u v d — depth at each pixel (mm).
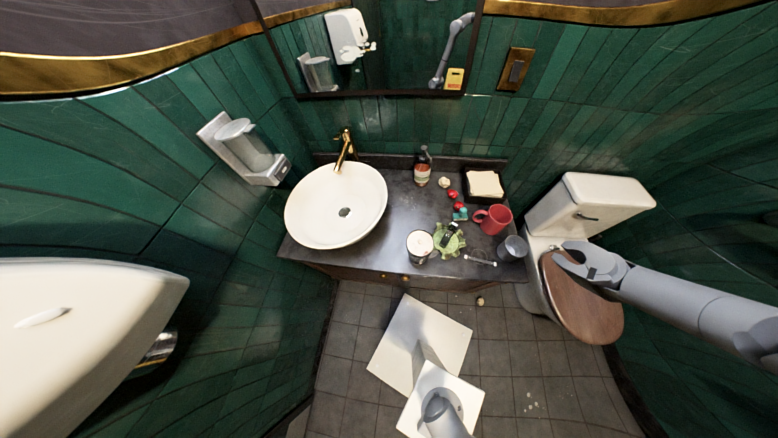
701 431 581
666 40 328
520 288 1065
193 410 329
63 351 143
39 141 185
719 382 546
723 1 292
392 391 867
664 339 634
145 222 265
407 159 770
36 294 135
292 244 636
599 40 347
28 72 182
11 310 131
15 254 181
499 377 865
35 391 139
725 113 433
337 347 1007
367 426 773
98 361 158
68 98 196
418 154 765
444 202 711
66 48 196
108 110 218
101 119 213
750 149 511
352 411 814
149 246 271
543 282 787
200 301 363
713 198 552
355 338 1034
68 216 198
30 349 135
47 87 188
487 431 727
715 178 551
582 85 440
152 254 275
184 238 334
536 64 425
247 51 436
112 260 228
